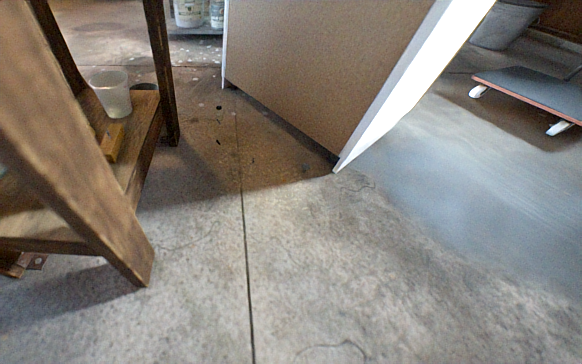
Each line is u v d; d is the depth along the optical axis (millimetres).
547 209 710
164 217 711
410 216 704
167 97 771
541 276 563
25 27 183
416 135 1000
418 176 824
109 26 2298
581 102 991
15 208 462
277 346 478
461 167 854
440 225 679
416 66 569
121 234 391
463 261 599
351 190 782
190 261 612
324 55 701
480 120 1082
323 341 483
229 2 989
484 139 976
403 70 536
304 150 934
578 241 627
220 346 479
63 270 594
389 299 538
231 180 820
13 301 540
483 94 1269
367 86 625
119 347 478
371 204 739
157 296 550
